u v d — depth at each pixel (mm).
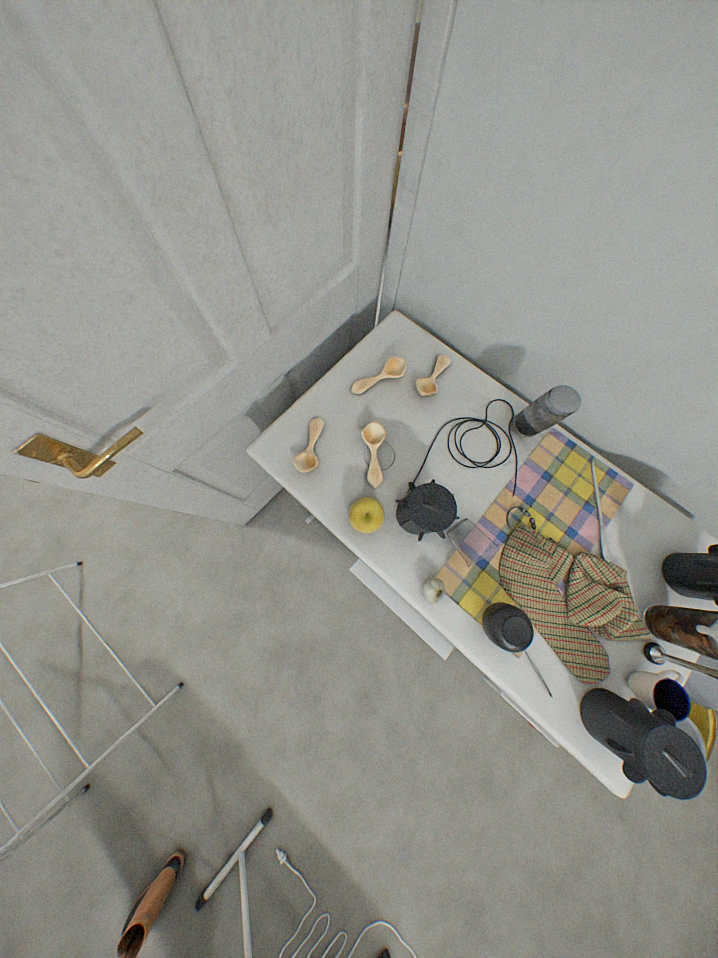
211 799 1160
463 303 712
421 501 510
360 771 1188
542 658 551
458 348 828
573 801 1168
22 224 283
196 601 1354
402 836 1135
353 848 1124
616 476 646
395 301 859
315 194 497
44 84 245
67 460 463
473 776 1187
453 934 1063
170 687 1261
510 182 486
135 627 1323
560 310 576
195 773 1182
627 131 371
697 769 411
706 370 491
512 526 615
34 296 324
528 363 711
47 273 319
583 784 1183
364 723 1232
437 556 599
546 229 499
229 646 1305
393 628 1330
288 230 505
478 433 673
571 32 347
